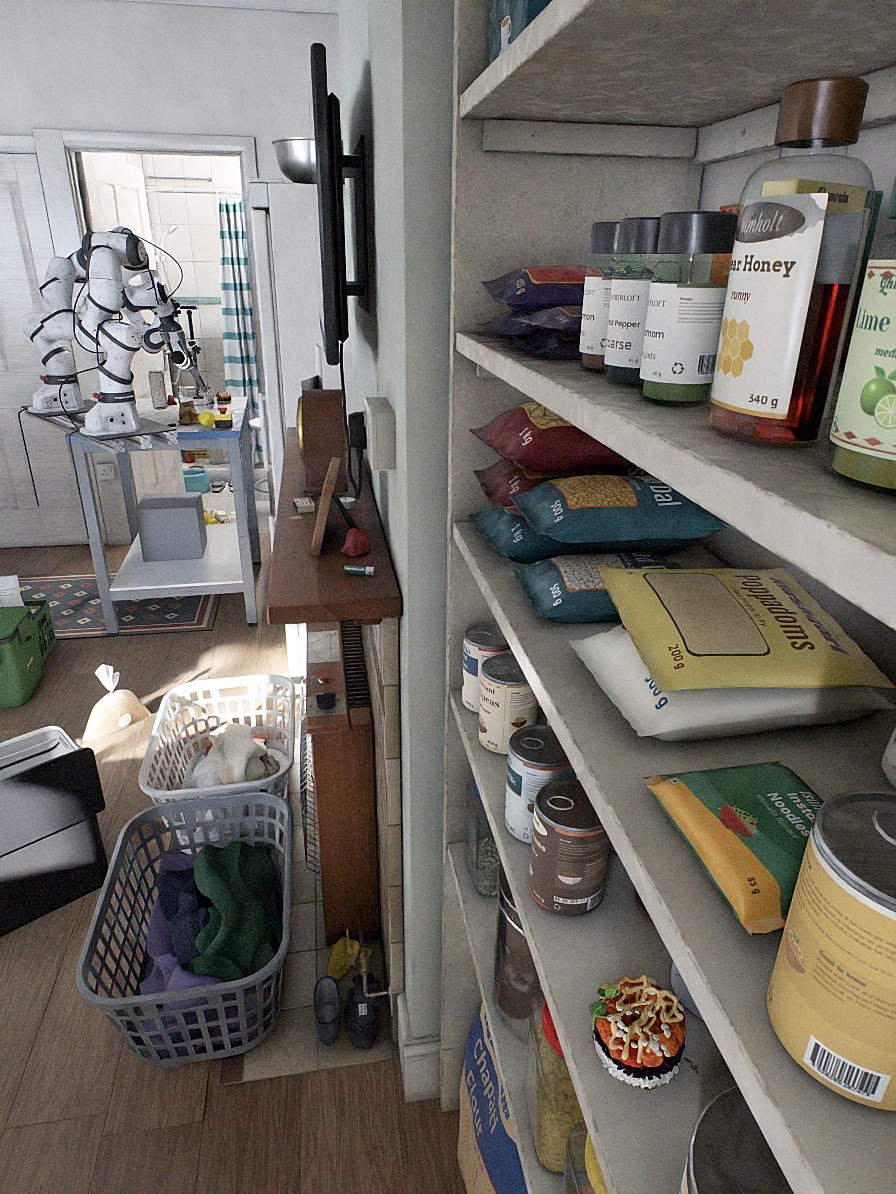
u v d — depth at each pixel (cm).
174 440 290.0
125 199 429.5
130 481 390.9
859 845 30.8
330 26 364.7
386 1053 164.2
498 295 80.9
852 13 45.8
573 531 69.2
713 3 44.3
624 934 72.1
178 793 201.5
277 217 222.5
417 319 94.8
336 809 172.0
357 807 172.8
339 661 187.5
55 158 366.9
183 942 165.5
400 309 98.0
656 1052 57.5
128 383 285.3
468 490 100.2
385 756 135.2
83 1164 144.1
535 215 87.8
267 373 239.8
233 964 160.3
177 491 516.7
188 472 556.2
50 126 362.8
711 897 42.2
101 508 440.7
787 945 33.4
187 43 358.4
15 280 386.9
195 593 340.7
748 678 53.1
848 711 57.0
